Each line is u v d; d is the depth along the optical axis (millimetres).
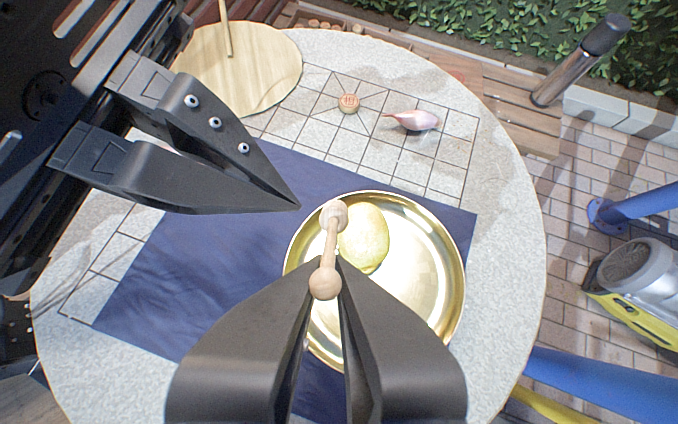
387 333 63
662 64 1235
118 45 95
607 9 1151
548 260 1127
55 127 84
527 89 886
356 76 478
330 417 298
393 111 455
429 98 469
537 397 560
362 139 431
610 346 1021
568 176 1280
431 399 51
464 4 1293
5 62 77
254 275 347
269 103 441
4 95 81
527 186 418
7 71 78
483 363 327
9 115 85
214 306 331
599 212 1203
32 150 81
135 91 95
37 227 96
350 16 1462
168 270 343
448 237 354
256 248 359
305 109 446
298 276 93
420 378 52
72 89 87
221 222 369
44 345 308
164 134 119
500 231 389
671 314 833
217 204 108
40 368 388
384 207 384
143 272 340
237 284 342
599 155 1334
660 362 1012
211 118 104
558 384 513
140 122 114
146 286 335
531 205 407
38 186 83
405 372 52
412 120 411
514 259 376
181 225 364
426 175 415
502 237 386
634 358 1011
